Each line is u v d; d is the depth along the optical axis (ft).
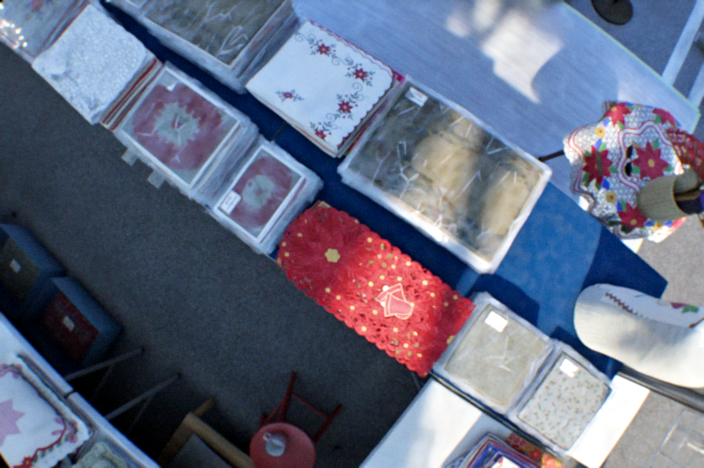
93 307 5.711
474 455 3.305
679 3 6.601
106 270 6.052
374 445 5.793
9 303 5.550
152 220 6.135
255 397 5.865
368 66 3.495
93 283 6.029
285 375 5.903
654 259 6.075
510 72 6.378
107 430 3.459
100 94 3.056
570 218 3.660
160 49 3.839
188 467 4.613
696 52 6.487
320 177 3.695
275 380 5.894
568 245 3.635
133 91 3.285
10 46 6.501
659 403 5.821
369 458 3.466
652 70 6.418
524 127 6.280
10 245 5.655
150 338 5.946
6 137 6.298
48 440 2.929
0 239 5.699
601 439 4.386
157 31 3.543
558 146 6.251
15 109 6.355
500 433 3.462
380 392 5.880
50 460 2.873
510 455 3.181
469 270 3.612
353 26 6.455
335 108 3.454
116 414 4.030
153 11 3.344
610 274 3.606
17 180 6.211
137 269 6.056
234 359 5.923
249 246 6.096
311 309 6.004
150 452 5.748
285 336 5.963
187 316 5.986
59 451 2.994
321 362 5.925
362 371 5.912
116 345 5.928
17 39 3.100
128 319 5.973
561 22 6.495
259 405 5.852
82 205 6.161
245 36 3.296
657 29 6.525
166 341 5.943
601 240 3.639
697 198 3.115
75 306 5.343
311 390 5.881
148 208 6.155
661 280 3.598
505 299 3.586
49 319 5.522
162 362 5.908
